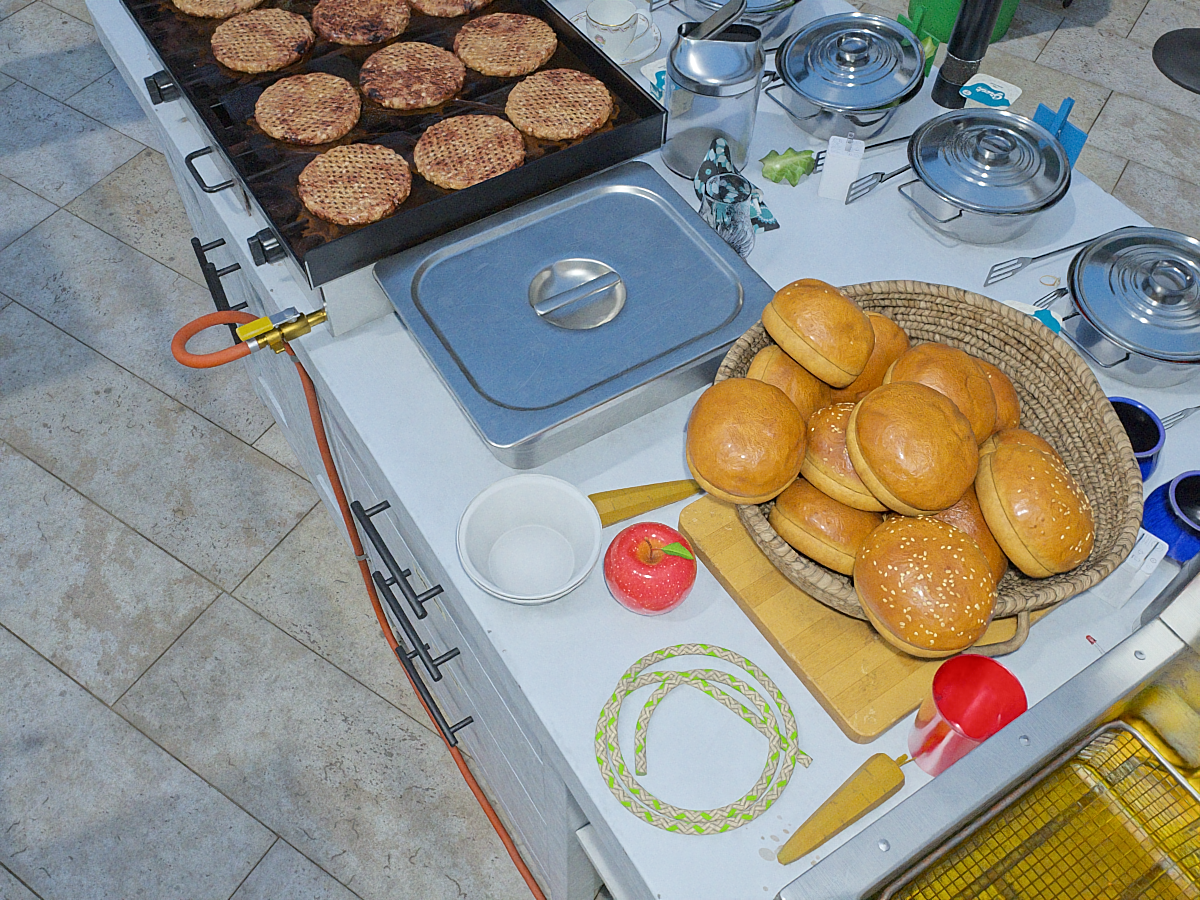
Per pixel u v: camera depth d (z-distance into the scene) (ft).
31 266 7.678
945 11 9.295
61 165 8.345
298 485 6.589
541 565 3.109
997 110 4.081
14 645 5.922
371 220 3.486
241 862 5.256
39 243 7.820
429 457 3.370
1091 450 3.038
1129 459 2.878
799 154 4.192
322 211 3.478
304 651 5.933
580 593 3.093
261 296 4.015
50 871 5.211
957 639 2.431
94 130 8.607
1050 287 3.866
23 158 8.389
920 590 2.425
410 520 3.291
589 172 3.669
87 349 7.218
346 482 4.869
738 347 3.081
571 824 3.809
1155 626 2.365
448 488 3.302
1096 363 3.586
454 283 3.395
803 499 2.836
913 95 4.186
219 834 5.334
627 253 3.489
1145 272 3.524
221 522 6.421
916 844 2.076
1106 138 8.764
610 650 2.988
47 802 5.411
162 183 8.233
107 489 6.548
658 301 3.363
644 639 3.009
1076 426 3.098
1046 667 2.977
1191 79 9.162
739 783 2.770
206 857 5.266
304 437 5.746
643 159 4.252
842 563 2.805
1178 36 9.500
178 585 6.164
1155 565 2.939
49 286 7.562
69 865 5.230
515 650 2.983
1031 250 3.980
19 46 9.283
